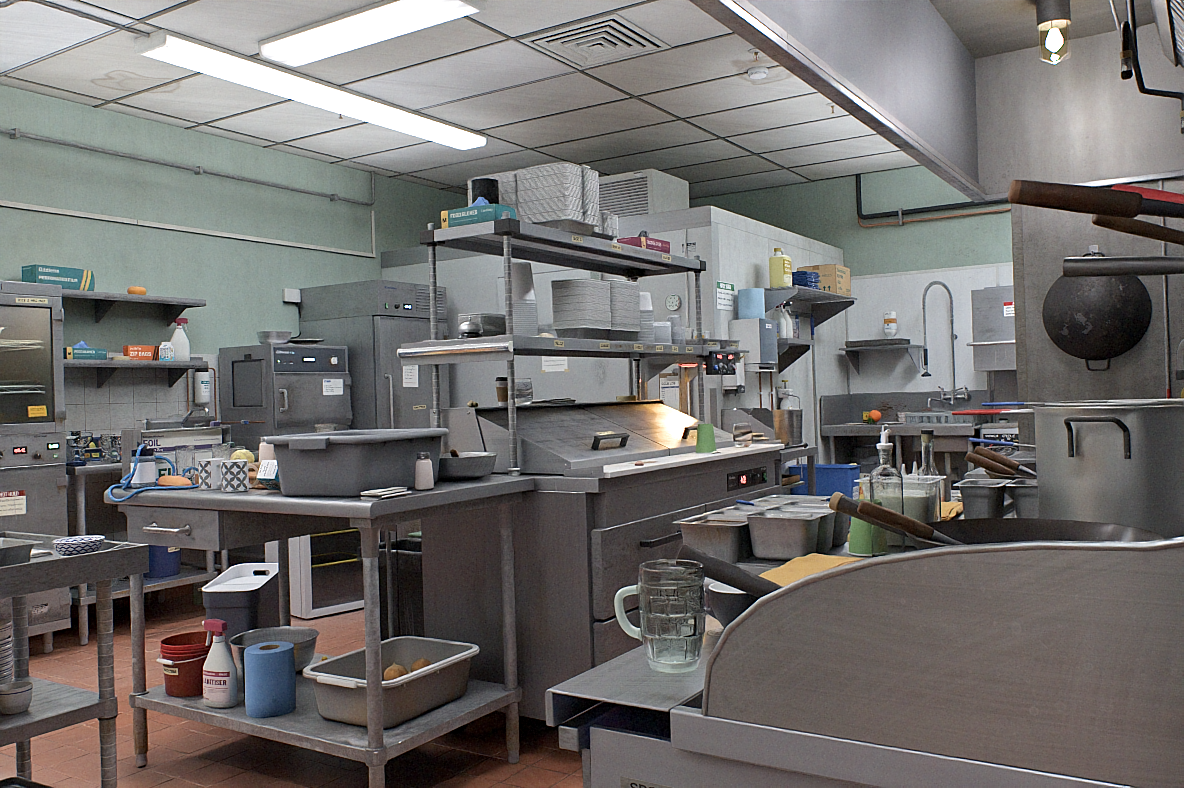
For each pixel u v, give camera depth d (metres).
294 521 3.199
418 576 3.778
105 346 5.808
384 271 7.723
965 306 7.856
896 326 7.976
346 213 7.452
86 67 5.118
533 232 3.410
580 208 3.611
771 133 6.869
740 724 1.088
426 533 3.488
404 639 3.297
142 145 6.047
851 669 1.020
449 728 2.902
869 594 1.009
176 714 3.122
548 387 6.847
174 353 5.985
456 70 5.342
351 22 4.487
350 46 4.727
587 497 3.134
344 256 7.422
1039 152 4.027
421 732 2.802
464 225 3.400
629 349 3.942
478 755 3.269
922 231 8.030
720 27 4.827
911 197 8.074
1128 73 2.251
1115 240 3.909
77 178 5.694
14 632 2.423
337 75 5.369
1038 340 4.065
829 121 6.603
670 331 4.294
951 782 0.967
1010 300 7.004
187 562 5.856
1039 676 0.923
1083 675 0.903
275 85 5.273
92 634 5.199
